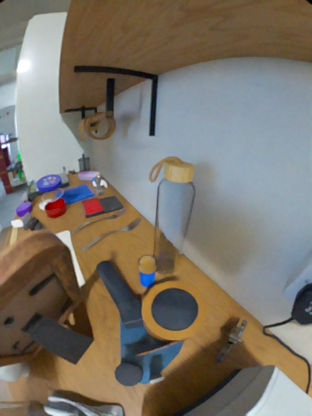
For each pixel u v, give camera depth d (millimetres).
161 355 158
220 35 67
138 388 106
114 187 690
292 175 122
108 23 56
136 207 531
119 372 102
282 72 71
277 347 129
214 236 264
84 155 825
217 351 158
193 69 170
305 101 69
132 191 522
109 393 92
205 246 291
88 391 86
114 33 77
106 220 459
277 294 162
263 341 152
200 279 293
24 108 489
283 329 143
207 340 178
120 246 368
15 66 534
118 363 141
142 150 390
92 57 130
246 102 135
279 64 66
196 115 212
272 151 135
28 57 280
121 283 236
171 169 188
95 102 513
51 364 107
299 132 95
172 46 113
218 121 184
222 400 56
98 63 157
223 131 185
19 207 439
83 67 155
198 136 227
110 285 227
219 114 178
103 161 747
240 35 54
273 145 131
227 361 137
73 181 749
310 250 113
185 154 267
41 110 570
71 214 474
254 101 125
